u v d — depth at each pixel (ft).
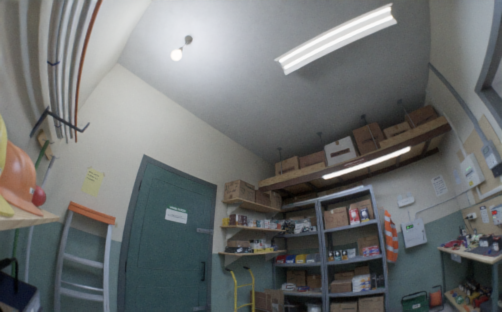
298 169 8.293
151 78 5.279
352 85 5.730
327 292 5.303
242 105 6.702
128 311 2.180
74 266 1.776
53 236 1.659
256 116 7.262
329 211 7.408
